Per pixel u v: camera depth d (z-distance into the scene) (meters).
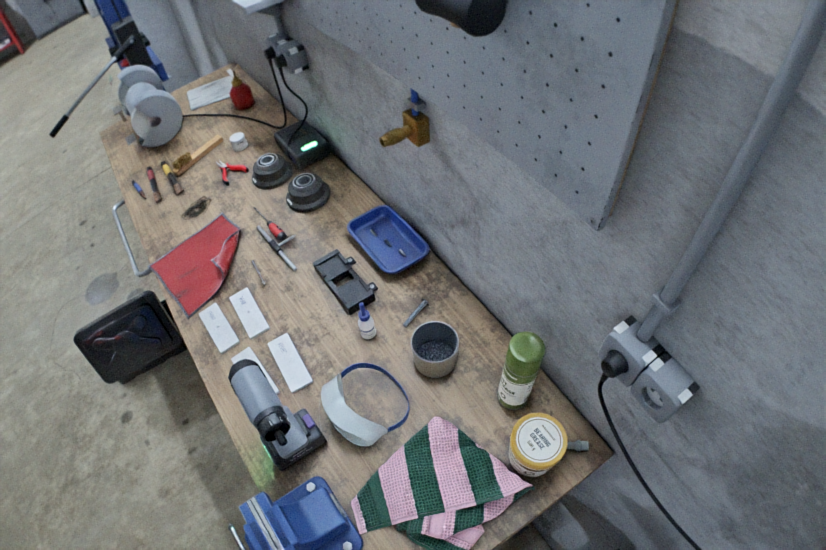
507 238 0.851
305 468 0.957
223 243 1.211
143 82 1.450
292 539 0.775
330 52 0.992
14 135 3.453
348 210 1.251
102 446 2.009
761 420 0.528
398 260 1.143
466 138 0.772
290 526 0.788
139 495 1.897
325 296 1.133
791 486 0.524
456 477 0.900
